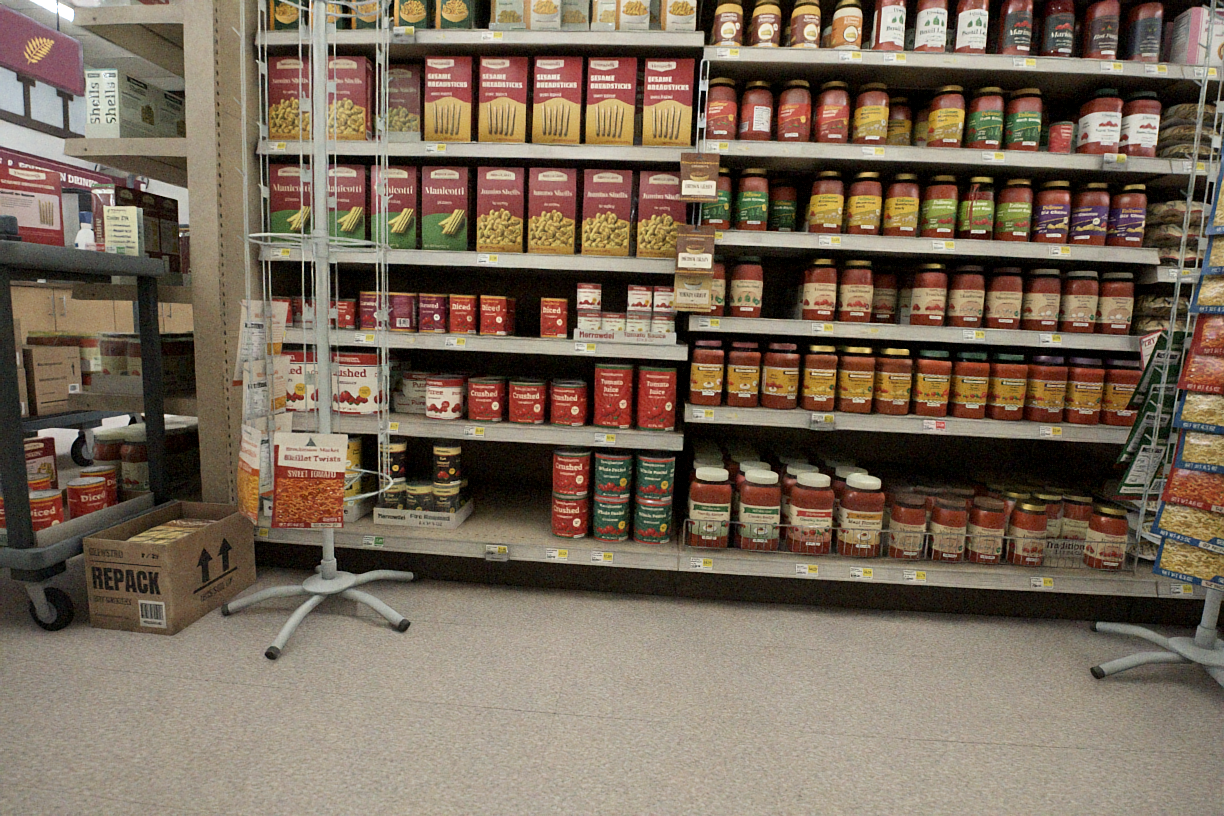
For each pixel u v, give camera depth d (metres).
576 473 1.616
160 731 1.029
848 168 1.668
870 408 1.614
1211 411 1.120
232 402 1.645
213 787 0.914
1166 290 1.828
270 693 1.155
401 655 1.312
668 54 1.614
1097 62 1.494
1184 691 1.268
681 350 1.638
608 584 1.663
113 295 1.603
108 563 1.323
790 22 1.661
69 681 1.148
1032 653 1.417
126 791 0.893
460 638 1.394
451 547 1.606
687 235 1.589
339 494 1.305
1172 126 1.575
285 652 1.298
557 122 1.619
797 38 1.557
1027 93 1.542
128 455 1.717
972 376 1.581
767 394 1.639
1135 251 1.547
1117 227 1.574
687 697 1.208
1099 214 1.556
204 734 1.030
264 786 0.924
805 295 1.665
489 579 1.685
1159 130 1.612
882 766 1.028
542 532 1.688
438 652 1.331
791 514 1.609
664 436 1.635
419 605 1.544
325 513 1.295
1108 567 1.531
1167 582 1.495
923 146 1.666
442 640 1.382
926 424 1.578
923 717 1.166
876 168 1.653
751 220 1.618
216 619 1.420
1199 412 1.135
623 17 1.575
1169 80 1.504
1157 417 1.398
